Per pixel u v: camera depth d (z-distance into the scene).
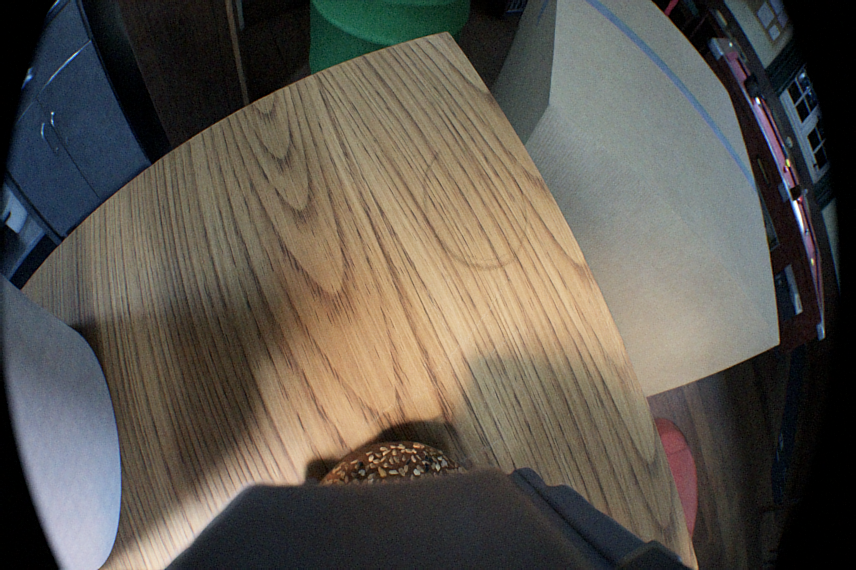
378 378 0.169
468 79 0.245
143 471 0.124
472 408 0.175
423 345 0.179
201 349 0.151
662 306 0.701
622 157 0.501
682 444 0.554
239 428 0.146
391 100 0.222
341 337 0.171
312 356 0.165
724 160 0.666
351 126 0.208
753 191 0.705
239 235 0.173
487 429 0.173
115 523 0.107
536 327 0.196
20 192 0.603
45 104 0.547
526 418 0.179
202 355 0.150
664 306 0.697
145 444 0.128
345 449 0.155
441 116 0.227
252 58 1.513
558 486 0.095
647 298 0.708
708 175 0.597
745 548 1.316
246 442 0.145
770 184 1.343
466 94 0.239
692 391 1.544
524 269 0.206
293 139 0.197
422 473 0.114
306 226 0.183
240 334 0.159
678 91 0.678
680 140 0.593
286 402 0.155
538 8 0.832
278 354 0.161
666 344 0.804
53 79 0.531
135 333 0.142
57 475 0.066
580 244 0.686
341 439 0.156
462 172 0.216
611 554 0.056
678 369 0.869
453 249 0.199
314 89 0.211
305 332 0.167
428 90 0.232
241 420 0.147
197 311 0.156
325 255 0.181
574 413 0.186
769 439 1.667
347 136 0.206
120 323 0.141
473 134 0.228
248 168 0.185
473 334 0.187
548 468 0.173
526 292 0.202
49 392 0.074
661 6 3.438
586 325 0.205
